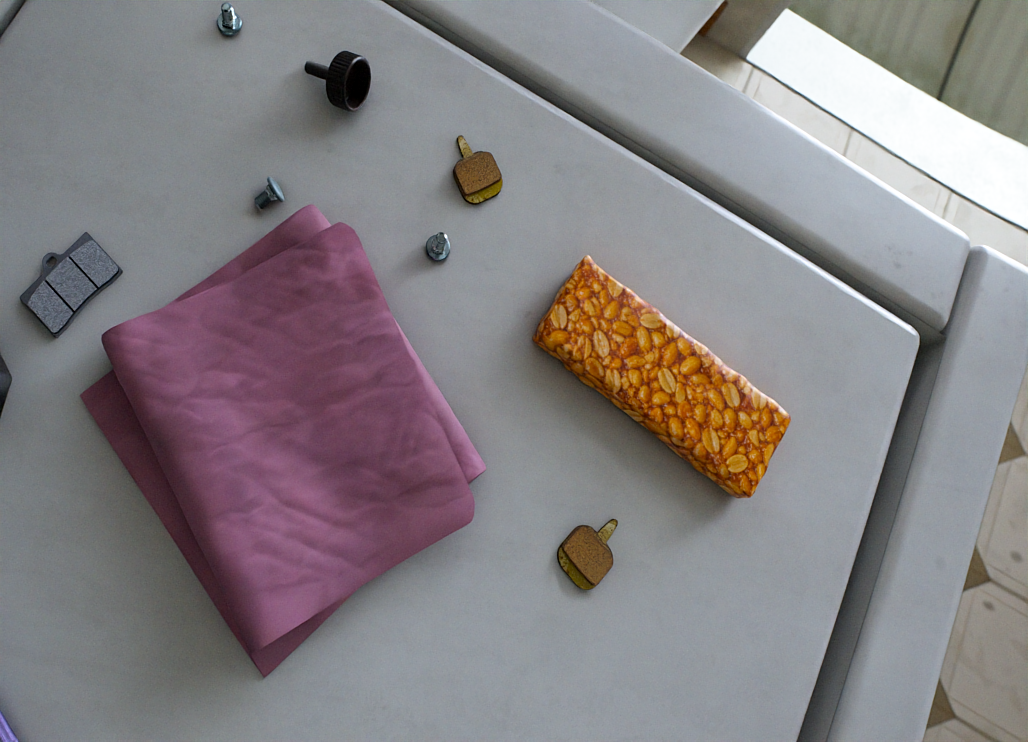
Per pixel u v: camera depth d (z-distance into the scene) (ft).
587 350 1.146
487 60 1.306
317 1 1.269
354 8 1.273
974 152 4.924
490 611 1.101
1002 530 4.438
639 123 1.288
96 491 1.079
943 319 1.279
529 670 1.090
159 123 1.198
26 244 1.139
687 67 1.320
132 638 1.046
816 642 1.140
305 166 1.209
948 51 5.081
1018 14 5.176
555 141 1.262
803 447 1.199
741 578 1.148
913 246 1.297
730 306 1.235
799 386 1.219
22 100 1.183
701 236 1.254
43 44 1.205
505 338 1.186
